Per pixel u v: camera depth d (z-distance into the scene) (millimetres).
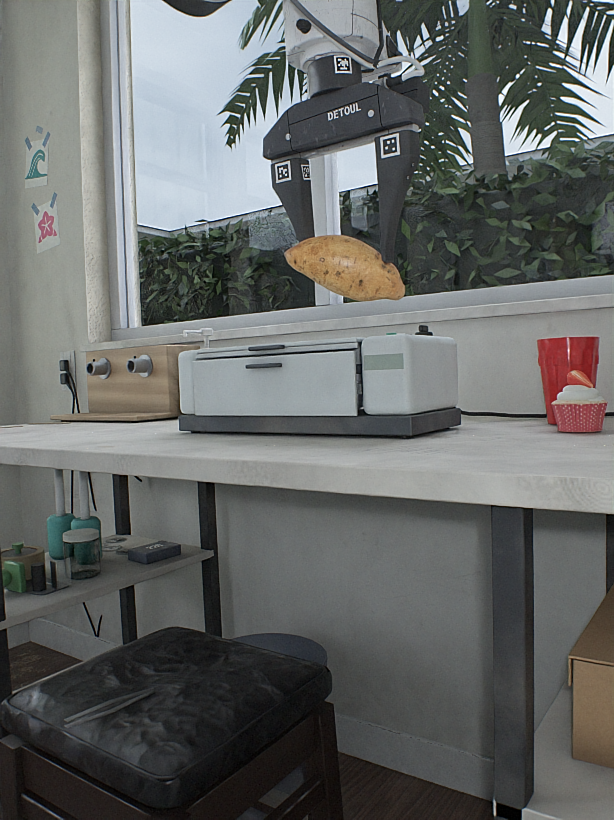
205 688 773
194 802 665
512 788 572
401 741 1331
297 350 926
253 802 740
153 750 659
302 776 1190
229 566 1594
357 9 558
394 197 574
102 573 1358
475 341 1208
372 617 1369
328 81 579
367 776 1329
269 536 1516
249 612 1565
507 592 567
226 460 706
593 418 817
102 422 1469
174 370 1494
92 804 701
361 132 577
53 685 806
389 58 585
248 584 1562
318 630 1451
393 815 1201
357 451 726
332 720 861
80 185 1843
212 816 684
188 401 1055
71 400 1919
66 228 1890
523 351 1158
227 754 681
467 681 1253
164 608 1739
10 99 2028
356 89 570
